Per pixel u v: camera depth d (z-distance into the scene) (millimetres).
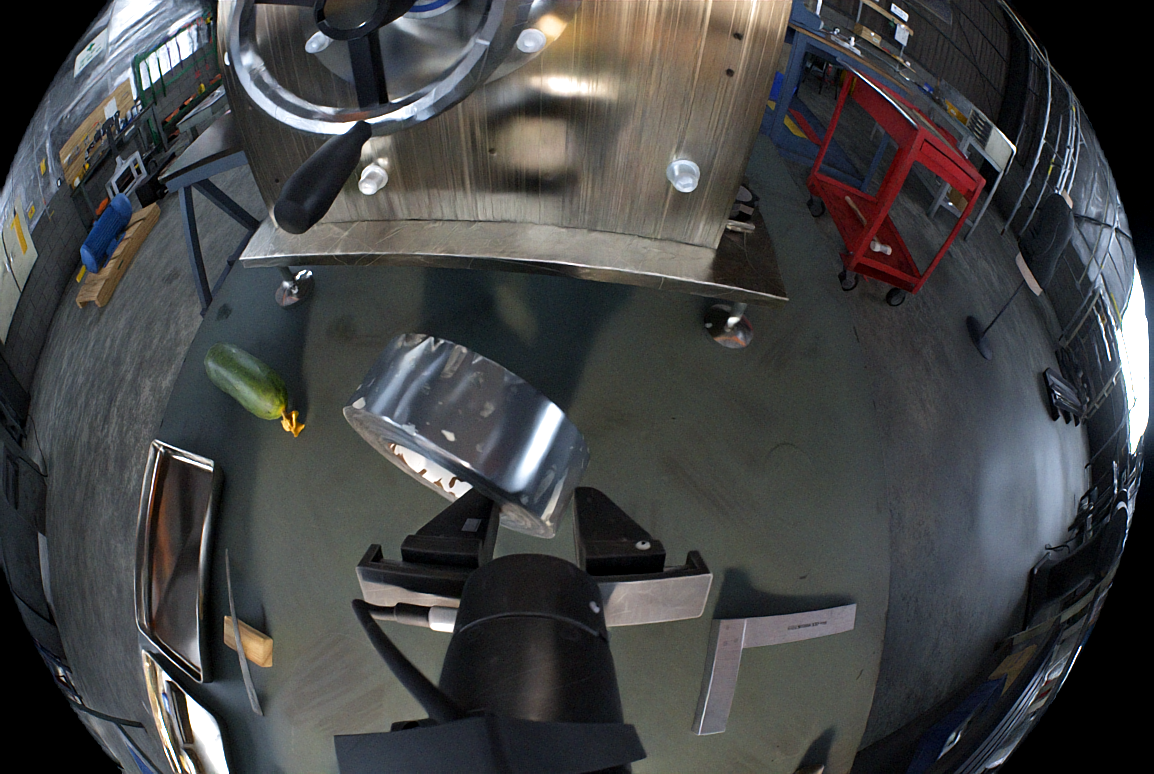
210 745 133
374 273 435
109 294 1249
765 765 195
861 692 219
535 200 325
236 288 428
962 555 794
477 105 249
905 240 1591
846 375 393
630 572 169
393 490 322
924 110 2942
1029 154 1514
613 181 301
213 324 399
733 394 376
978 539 810
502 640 105
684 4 162
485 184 314
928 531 863
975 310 1414
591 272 332
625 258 332
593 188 309
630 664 261
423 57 201
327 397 360
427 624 142
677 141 260
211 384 358
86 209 1475
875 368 1156
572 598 132
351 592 277
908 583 788
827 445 352
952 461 979
